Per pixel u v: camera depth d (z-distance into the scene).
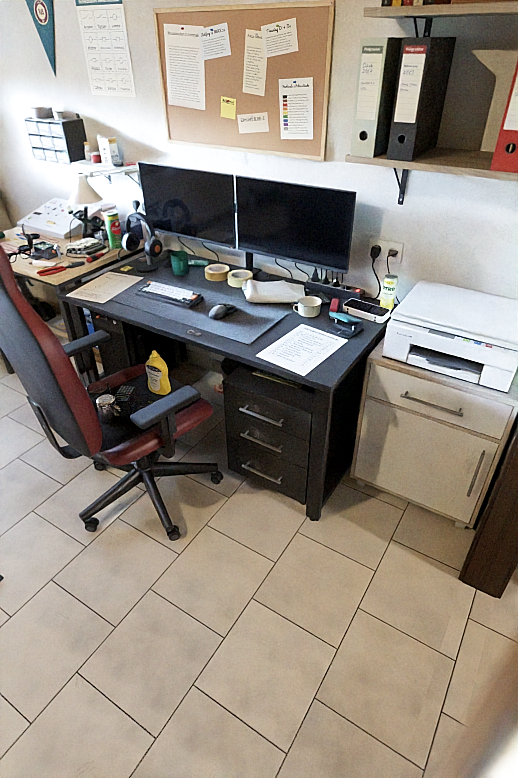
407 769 1.353
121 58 2.226
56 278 2.168
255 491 2.186
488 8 1.262
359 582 1.817
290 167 2.052
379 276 2.081
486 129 1.612
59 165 2.812
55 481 2.246
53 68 2.468
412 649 1.617
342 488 2.196
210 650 1.620
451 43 1.499
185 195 2.209
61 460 2.357
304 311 1.951
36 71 2.549
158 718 1.459
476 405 1.659
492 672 1.557
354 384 2.119
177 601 1.762
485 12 1.269
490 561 1.687
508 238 1.739
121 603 1.757
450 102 1.629
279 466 2.005
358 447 2.056
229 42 1.918
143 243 2.549
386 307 1.995
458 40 1.535
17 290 1.272
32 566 1.884
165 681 1.543
